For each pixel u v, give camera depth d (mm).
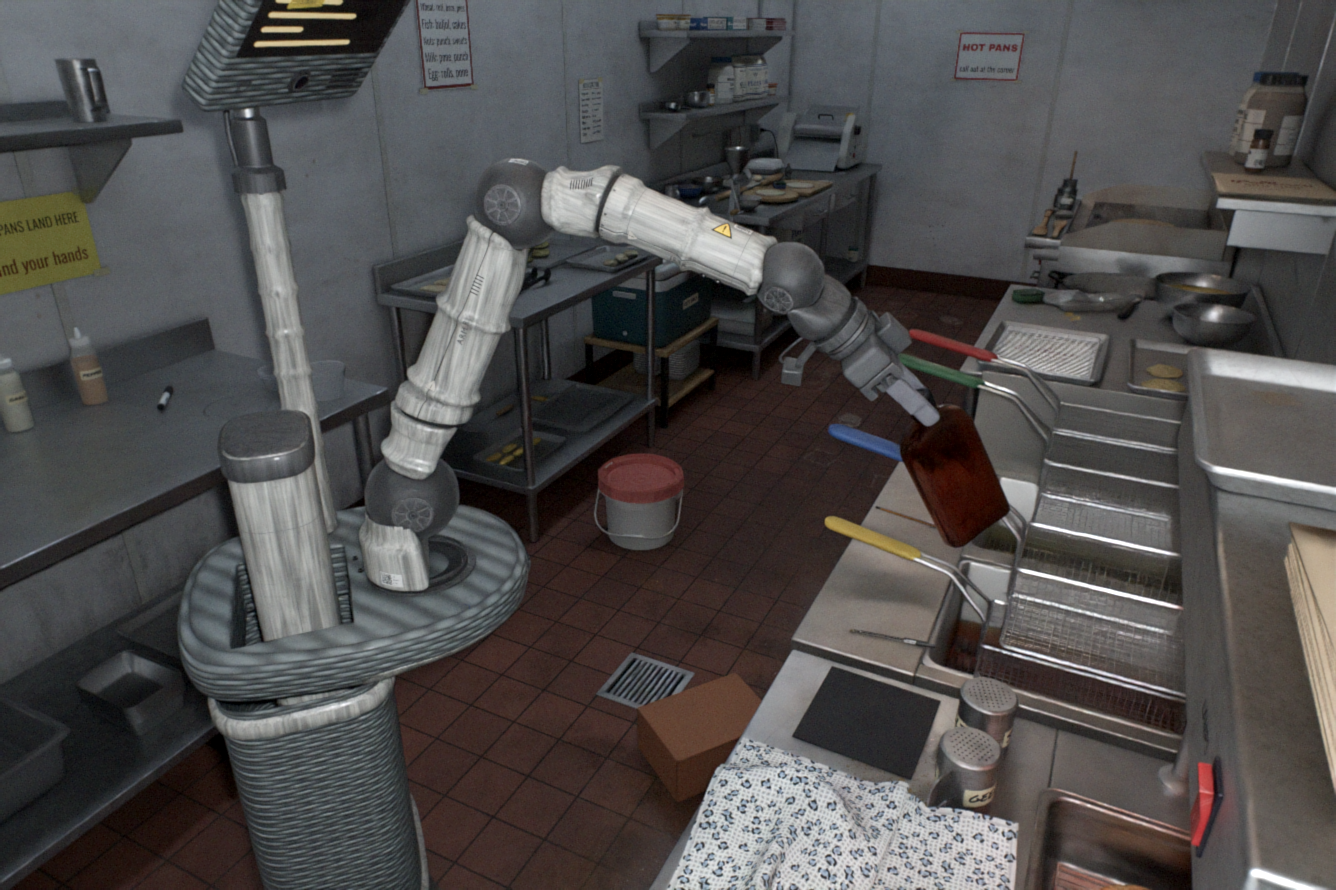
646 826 2229
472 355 1043
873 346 950
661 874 1048
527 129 3920
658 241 961
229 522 2915
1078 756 1222
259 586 1055
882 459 4129
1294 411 881
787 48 6471
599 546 3425
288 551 1042
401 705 2619
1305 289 2372
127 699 2195
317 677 1040
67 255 2297
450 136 3491
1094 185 5998
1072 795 1156
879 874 1046
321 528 1073
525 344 3115
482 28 3534
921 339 1845
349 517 1306
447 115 3453
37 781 1961
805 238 7029
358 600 1119
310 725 1060
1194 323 2756
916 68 6219
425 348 1054
